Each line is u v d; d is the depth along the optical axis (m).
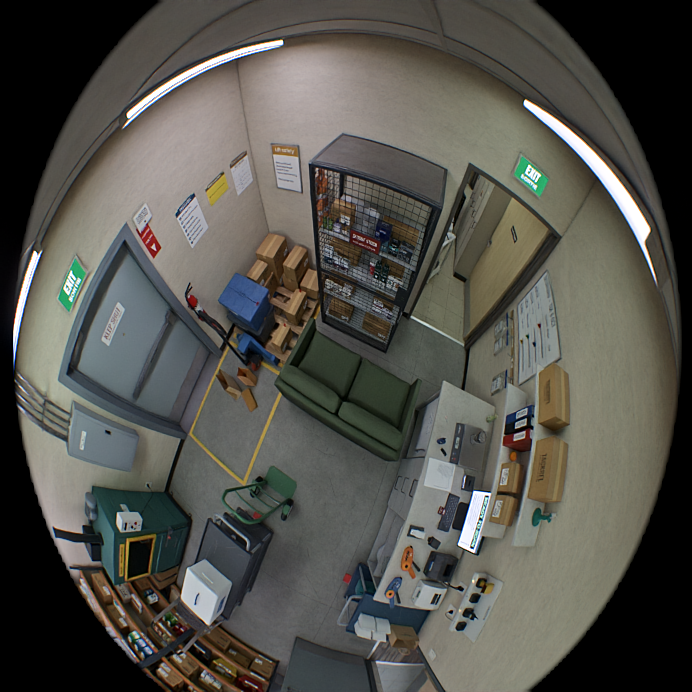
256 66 1.087
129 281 1.230
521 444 1.064
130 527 0.844
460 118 1.033
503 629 0.414
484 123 0.955
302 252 2.825
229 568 1.213
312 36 0.829
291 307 2.773
